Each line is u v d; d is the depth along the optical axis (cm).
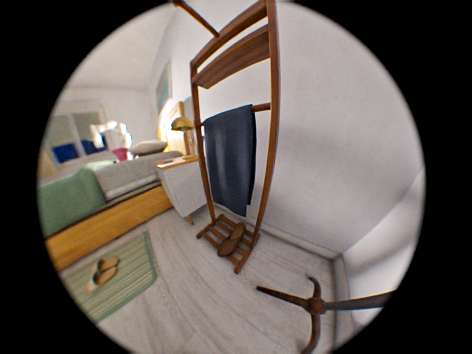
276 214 55.1
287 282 32.4
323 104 19.6
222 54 15.3
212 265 45.0
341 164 23.6
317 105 21.1
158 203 81.0
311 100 21.5
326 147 25.6
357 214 22.9
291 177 40.6
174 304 23.7
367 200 18.9
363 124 13.4
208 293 30.8
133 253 41.9
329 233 34.5
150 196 72.7
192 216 84.9
